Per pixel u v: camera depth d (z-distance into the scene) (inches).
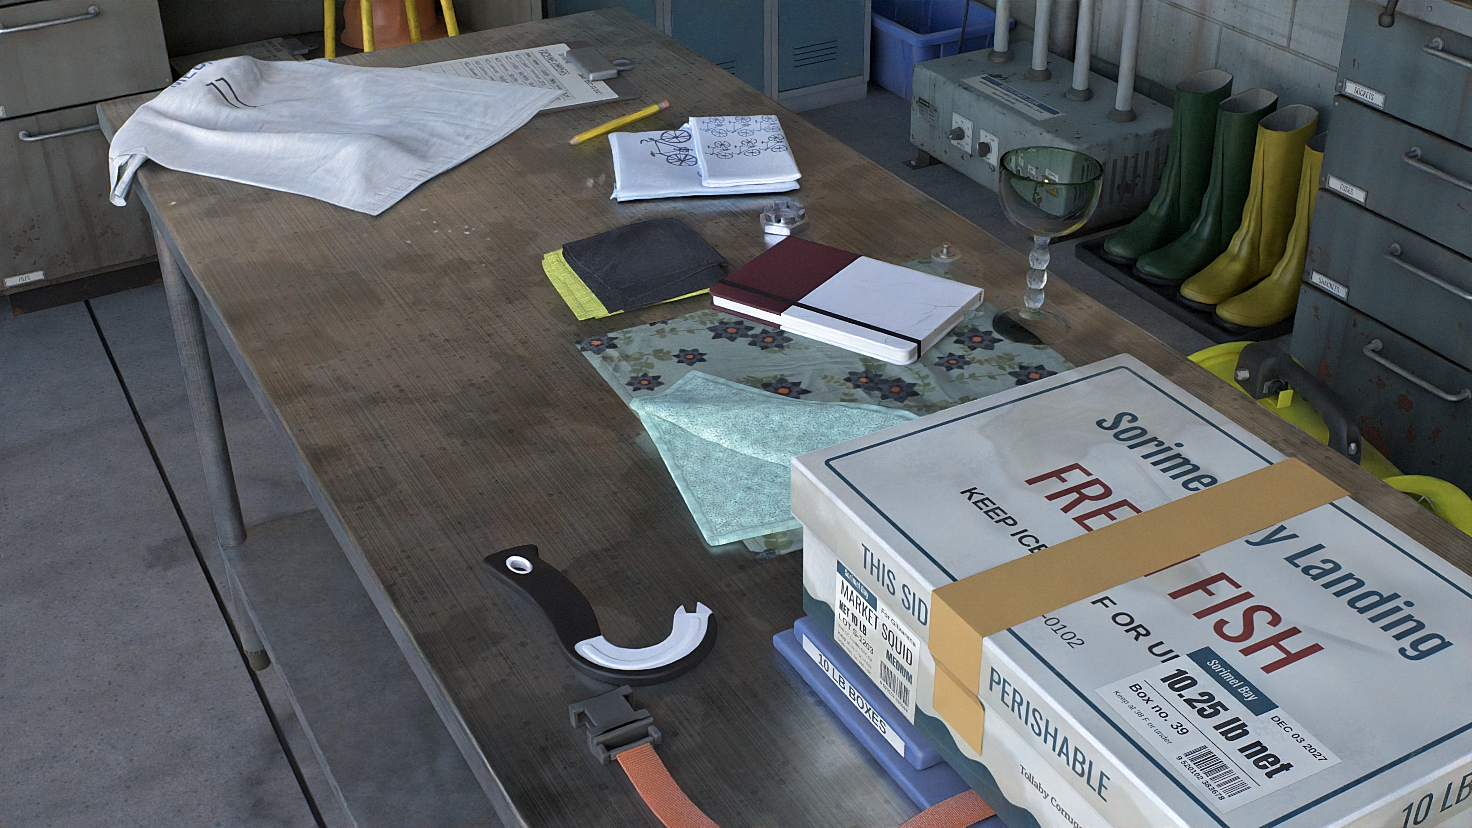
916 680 38.58
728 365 56.41
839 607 41.24
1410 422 102.97
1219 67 145.91
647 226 64.27
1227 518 38.37
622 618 44.87
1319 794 30.73
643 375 55.93
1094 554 37.28
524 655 43.61
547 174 70.91
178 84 77.99
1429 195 96.98
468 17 159.19
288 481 113.84
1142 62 154.75
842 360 56.55
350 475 51.14
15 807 87.27
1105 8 157.34
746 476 50.27
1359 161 101.10
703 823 38.08
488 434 53.03
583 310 59.94
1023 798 35.60
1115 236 139.28
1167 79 152.33
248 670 97.02
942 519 38.61
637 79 80.72
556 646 43.90
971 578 36.62
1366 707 32.75
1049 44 166.37
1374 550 37.22
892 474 40.26
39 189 129.67
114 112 78.53
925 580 36.65
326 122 76.46
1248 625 35.04
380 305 60.83
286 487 113.21
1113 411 42.56
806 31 166.64
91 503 111.93
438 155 72.66
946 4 177.29
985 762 36.69
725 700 41.95
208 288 62.32
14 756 90.65
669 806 38.57
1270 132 127.76
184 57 153.79
